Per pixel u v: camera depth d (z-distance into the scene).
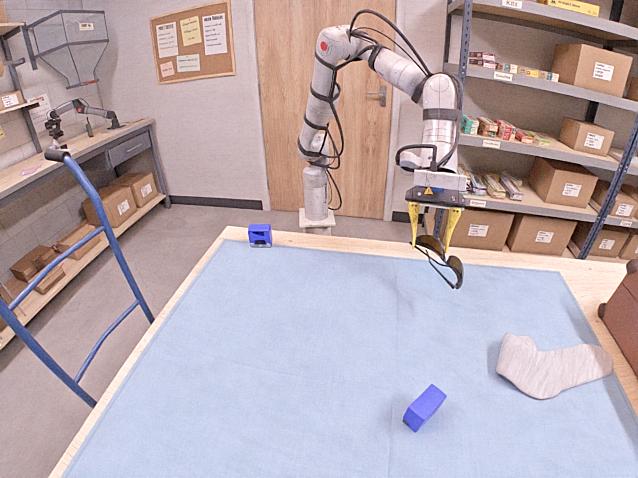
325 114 0.845
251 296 0.570
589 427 0.294
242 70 1.976
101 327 1.479
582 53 1.104
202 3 1.715
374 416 0.365
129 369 0.415
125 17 1.819
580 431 0.293
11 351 1.234
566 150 1.386
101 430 0.318
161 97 2.193
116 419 0.337
